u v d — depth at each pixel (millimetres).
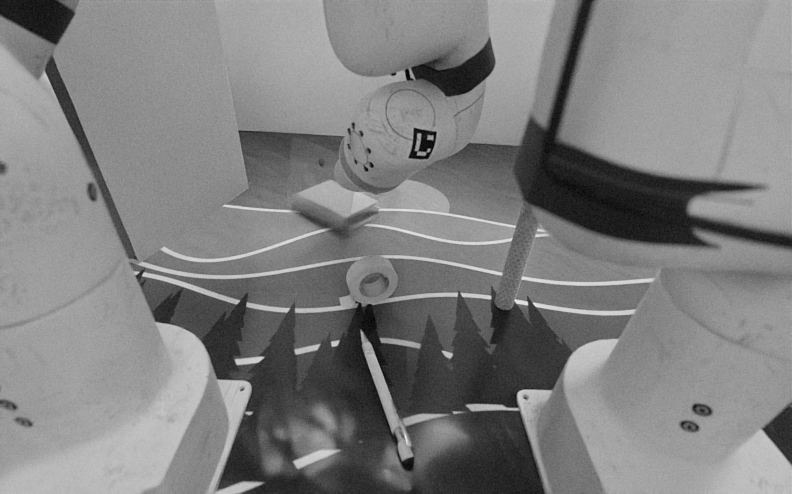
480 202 655
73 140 166
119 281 196
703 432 205
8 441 216
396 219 592
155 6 417
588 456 231
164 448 218
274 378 346
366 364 365
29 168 142
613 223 126
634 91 106
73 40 348
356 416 321
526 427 317
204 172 541
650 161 113
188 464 232
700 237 129
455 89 315
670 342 201
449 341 394
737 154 115
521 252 390
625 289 481
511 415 330
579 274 502
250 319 404
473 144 896
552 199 135
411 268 492
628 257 144
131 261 471
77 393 192
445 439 309
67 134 161
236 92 835
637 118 109
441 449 302
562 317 433
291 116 866
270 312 414
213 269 468
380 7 241
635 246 136
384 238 546
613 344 303
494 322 420
